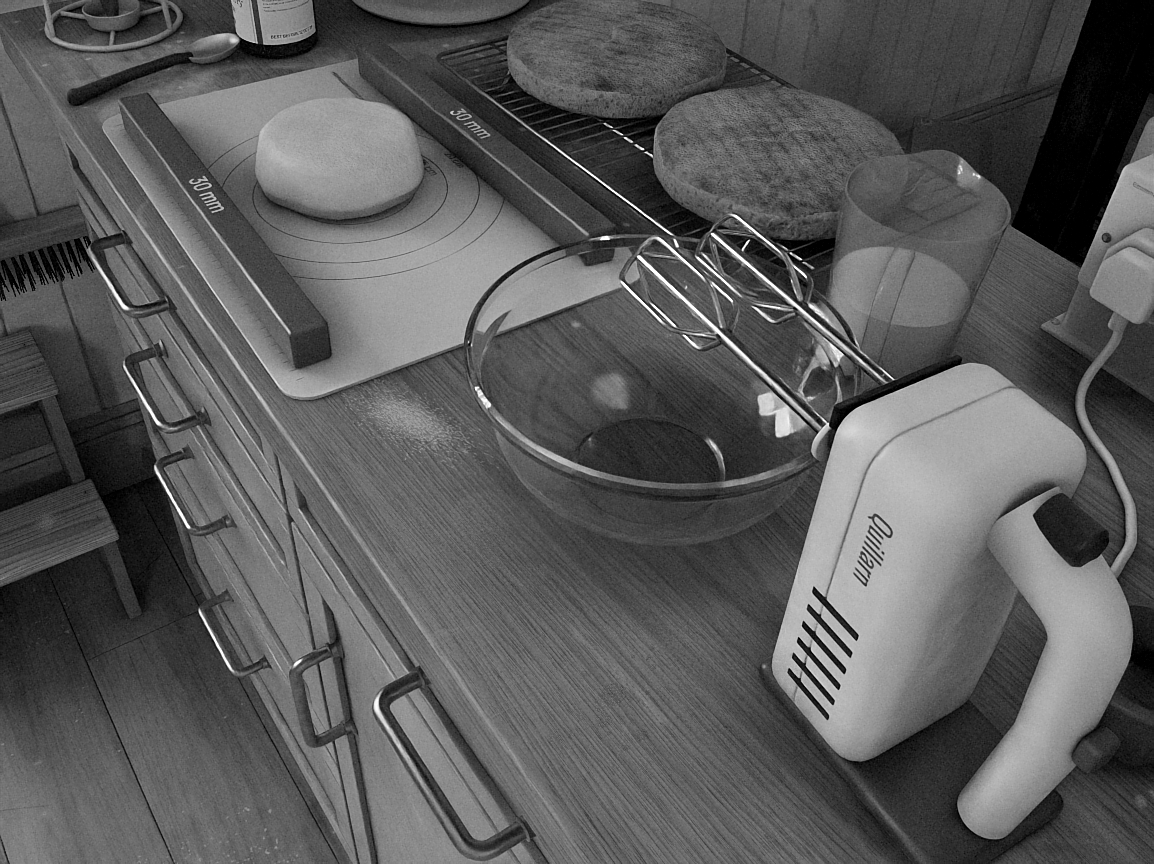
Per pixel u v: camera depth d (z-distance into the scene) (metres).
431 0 1.093
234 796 1.497
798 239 0.793
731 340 0.498
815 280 0.802
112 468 1.860
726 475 0.652
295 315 0.692
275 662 1.231
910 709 0.482
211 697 1.608
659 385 0.709
